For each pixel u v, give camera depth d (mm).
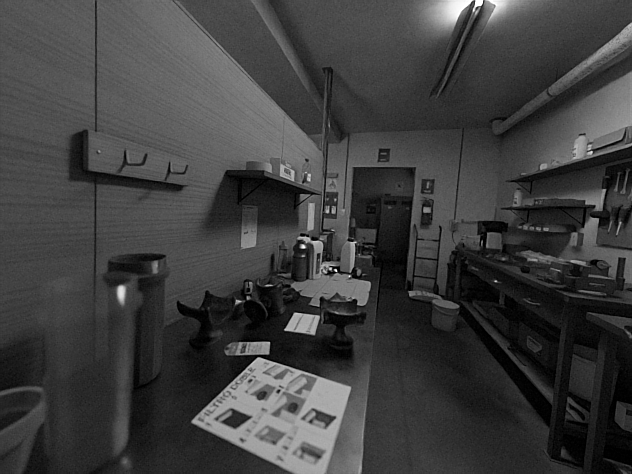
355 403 493
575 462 1266
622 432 1218
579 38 1829
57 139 487
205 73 849
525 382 1873
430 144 3863
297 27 1875
